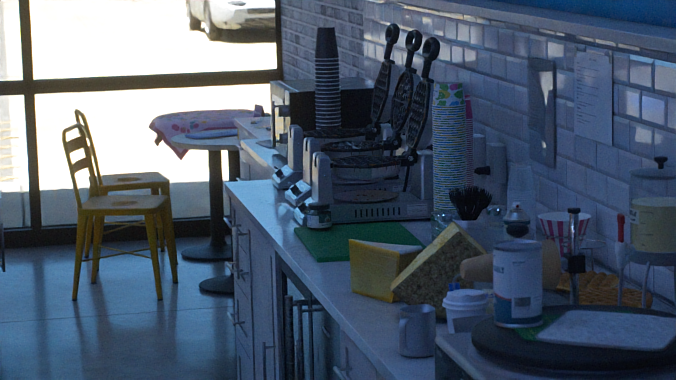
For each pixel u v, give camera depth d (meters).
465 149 4.722
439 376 3.045
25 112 9.509
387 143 5.301
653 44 3.775
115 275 8.751
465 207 4.420
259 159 6.390
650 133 3.878
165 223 8.440
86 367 6.950
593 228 4.301
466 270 3.264
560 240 4.199
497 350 2.805
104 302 8.134
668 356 2.747
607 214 4.190
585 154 4.326
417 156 4.979
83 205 8.211
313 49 8.738
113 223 9.126
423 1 5.818
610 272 4.197
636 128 3.963
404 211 4.926
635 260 3.478
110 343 7.337
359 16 7.561
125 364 6.981
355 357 3.775
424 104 4.924
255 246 5.305
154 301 8.127
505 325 2.939
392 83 5.568
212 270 8.813
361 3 7.504
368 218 4.910
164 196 8.421
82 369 6.920
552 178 4.603
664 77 3.777
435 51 4.894
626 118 4.035
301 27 9.055
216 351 7.154
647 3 4.163
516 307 2.926
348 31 7.822
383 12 6.543
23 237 9.569
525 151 4.829
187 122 8.840
